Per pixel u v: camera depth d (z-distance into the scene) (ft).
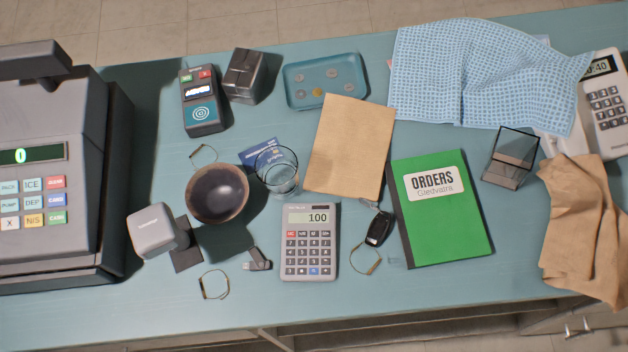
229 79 3.495
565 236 3.034
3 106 3.075
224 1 7.888
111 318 3.149
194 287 3.184
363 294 3.085
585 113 3.275
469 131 3.452
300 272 3.117
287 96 3.637
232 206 3.323
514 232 3.160
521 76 3.300
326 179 3.369
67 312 3.186
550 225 3.094
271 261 3.209
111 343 3.163
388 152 3.439
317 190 3.347
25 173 2.946
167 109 3.712
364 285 3.105
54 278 2.963
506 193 3.262
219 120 3.482
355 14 7.591
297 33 7.539
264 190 3.402
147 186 3.482
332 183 3.353
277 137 3.551
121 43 7.725
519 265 3.079
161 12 7.901
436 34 3.772
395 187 3.288
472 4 7.492
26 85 3.123
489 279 3.061
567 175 3.019
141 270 3.254
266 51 3.844
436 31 3.781
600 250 2.957
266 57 3.822
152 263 3.266
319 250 3.162
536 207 3.211
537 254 3.096
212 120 3.480
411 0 7.610
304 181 3.389
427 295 3.053
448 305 3.024
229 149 3.544
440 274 3.095
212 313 3.112
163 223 2.694
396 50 3.744
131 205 3.436
